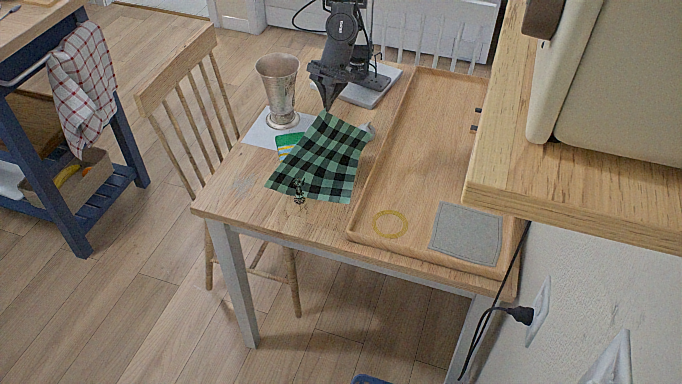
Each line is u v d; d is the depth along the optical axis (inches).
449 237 44.14
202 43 58.11
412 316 71.71
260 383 64.97
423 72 61.21
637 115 8.90
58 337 69.06
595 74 8.67
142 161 85.51
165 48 119.32
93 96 66.66
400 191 47.90
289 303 72.98
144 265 77.27
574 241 28.17
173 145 96.01
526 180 9.67
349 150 50.27
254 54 117.83
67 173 81.46
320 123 43.96
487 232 44.55
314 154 46.95
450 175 49.41
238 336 69.40
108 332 69.64
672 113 8.67
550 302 30.22
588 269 24.24
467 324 46.96
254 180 49.18
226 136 66.15
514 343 38.40
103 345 68.33
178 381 65.06
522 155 10.15
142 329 69.99
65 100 62.01
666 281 15.75
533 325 32.23
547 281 31.48
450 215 45.86
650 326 16.08
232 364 66.67
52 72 60.71
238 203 47.12
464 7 63.80
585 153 10.21
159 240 80.56
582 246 26.29
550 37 9.14
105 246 79.66
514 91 11.63
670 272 15.63
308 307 72.56
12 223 82.69
